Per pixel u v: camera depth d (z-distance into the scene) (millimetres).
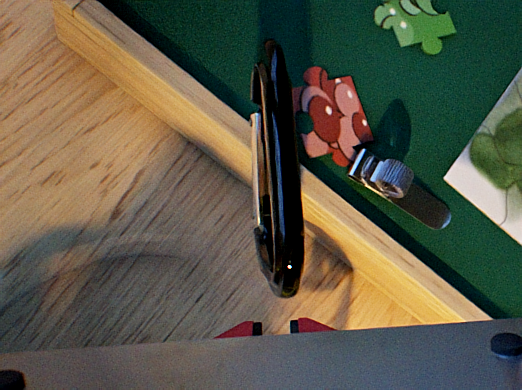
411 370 118
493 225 414
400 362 120
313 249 411
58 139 367
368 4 408
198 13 366
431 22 421
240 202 399
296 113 377
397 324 423
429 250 394
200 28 365
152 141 386
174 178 387
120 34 341
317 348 124
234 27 372
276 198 298
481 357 123
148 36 353
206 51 364
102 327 359
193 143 392
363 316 416
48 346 347
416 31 415
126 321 364
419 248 392
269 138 301
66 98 372
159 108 377
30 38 370
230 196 397
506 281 411
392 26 411
